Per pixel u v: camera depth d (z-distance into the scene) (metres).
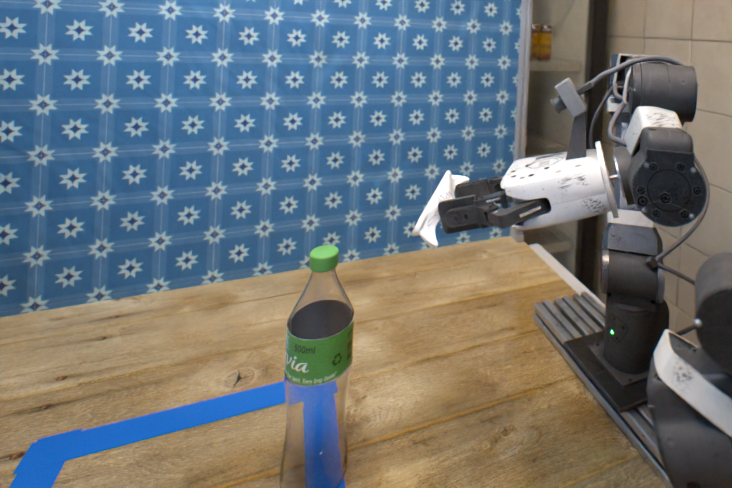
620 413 0.561
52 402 0.560
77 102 0.739
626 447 0.537
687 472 0.288
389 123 0.951
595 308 0.765
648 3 1.530
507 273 0.910
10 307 0.712
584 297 0.794
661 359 0.315
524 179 0.425
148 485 0.467
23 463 0.483
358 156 0.927
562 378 0.640
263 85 0.851
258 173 0.852
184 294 0.789
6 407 0.549
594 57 1.536
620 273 0.608
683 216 0.362
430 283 0.861
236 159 0.836
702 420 0.293
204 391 0.587
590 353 0.641
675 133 0.376
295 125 0.876
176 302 0.766
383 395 0.595
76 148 0.740
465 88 1.020
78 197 0.743
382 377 0.625
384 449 0.519
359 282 0.852
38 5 0.716
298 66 0.875
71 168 0.738
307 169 0.887
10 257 0.711
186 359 0.640
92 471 0.478
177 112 0.796
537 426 0.560
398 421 0.557
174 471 0.482
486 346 0.697
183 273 0.807
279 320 0.733
